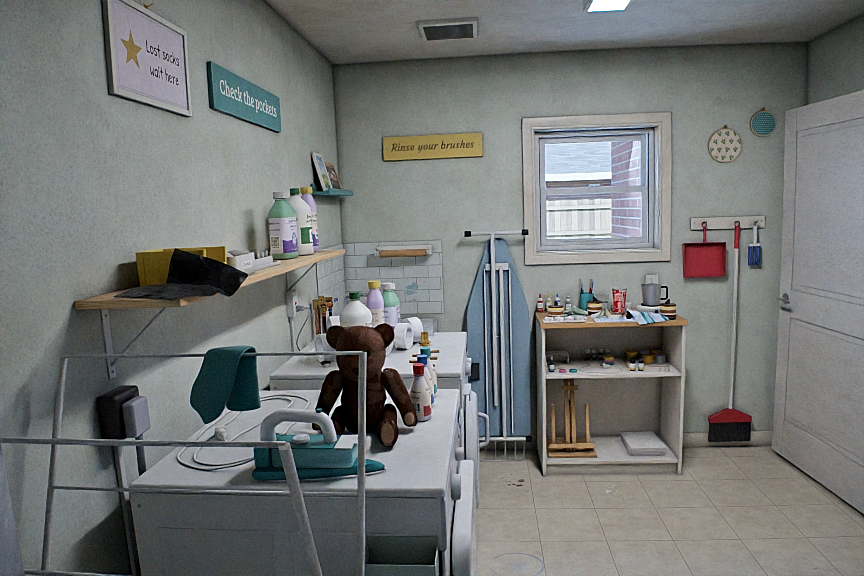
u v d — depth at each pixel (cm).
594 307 341.0
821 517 275.6
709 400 363.0
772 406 360.1
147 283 141.9
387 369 151.3
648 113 340.3
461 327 370.0
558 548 264.2
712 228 346.6
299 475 124.1
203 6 186.7
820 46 315.6
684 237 350.3
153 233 156.5
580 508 299.0
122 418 132.5
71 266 123.9
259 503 122.9
